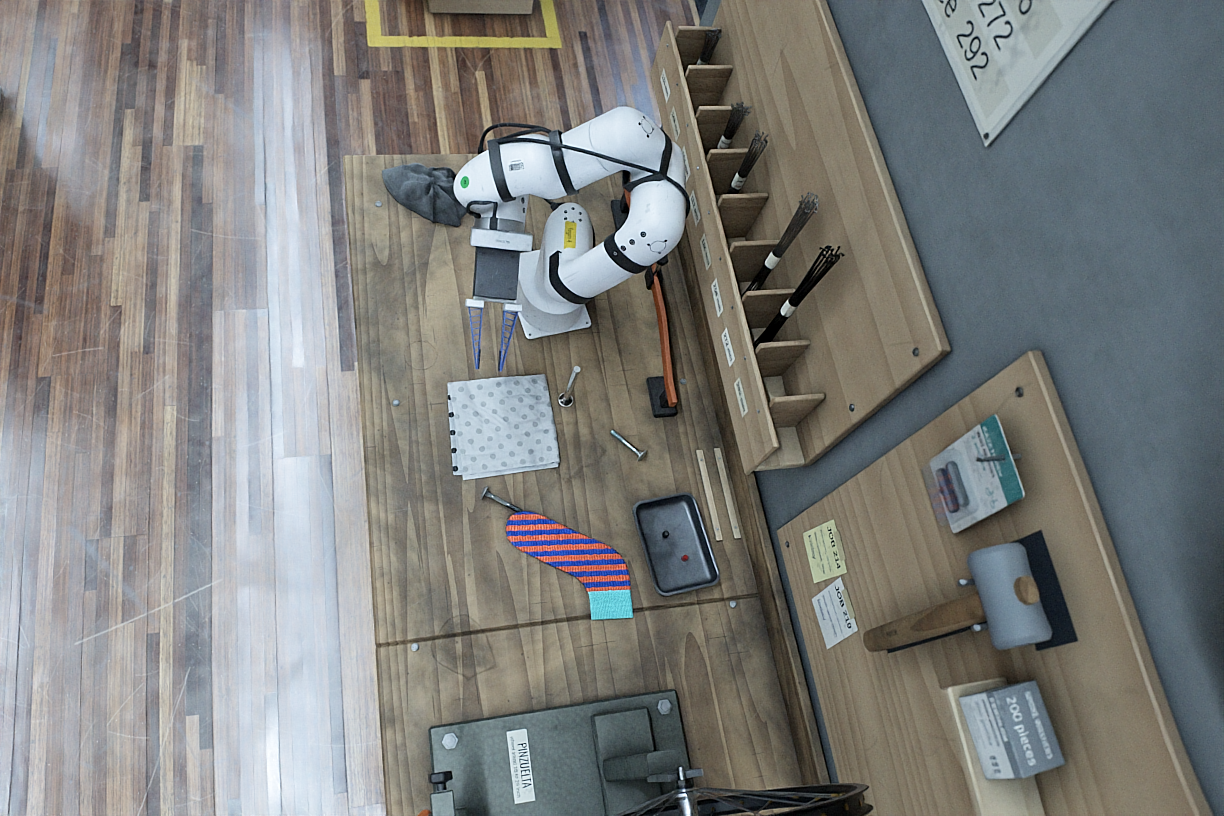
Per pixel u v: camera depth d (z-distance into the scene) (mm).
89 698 2002
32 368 2287
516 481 1475
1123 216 702
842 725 1225
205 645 2091
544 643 1376
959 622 878
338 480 2303
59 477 2188
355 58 2872
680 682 1387
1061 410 786
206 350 2387
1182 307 654
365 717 2086
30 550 2108
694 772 1029
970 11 855
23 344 2308
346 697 2097
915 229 990
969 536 915
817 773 1301
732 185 1348
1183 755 674
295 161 2675
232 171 2625
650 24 3155
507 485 1469
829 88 1119
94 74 2686
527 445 1499
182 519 2199
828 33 1109
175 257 2482
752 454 1244
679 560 1465
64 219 2472
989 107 844
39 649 2024
